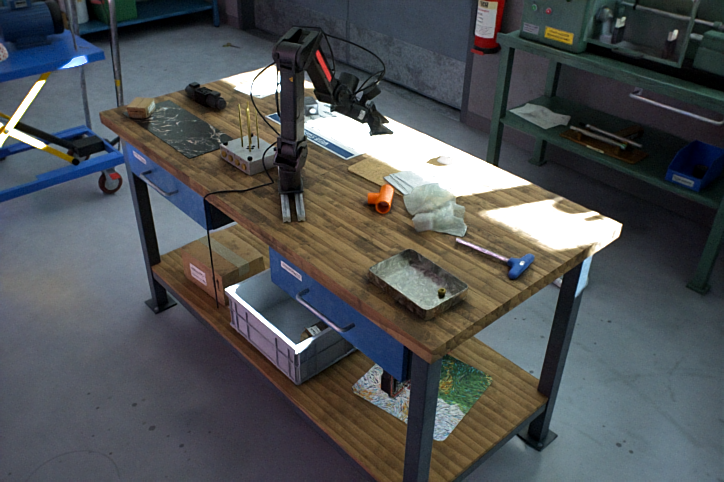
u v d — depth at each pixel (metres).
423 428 1.632
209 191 1.939
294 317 2.462
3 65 3.035
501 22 3.841
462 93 4.356
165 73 5.098
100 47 5.563
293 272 1.801
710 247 2.881
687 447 2.284
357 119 2.053
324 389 2.179
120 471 2.164
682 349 2.684
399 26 4.734
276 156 1.882
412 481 1.755
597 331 2.764
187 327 2.739
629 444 2.290
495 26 3.822
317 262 1.662
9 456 2.204
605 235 1.785
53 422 2.324
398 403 2.133
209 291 2.554
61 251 3.162
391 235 1.767
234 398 2.429
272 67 2.788
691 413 2.409
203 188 1.961
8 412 2.356
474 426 2.065
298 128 1.825
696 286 2.997
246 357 2.310
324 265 1.652
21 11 3.176
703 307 2.904
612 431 2.335
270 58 5.414
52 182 3.325
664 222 3.469
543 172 3.896
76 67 5.170
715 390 2.503
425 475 1.760
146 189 2.545
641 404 2.440
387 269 1.640
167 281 2.634
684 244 3.305
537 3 3.141
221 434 2.294
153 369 2.541
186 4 6.018
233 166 2.067
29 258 3.112
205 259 2.520
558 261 1.683
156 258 2.713
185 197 2.160
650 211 3.557
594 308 2.886
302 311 2.491
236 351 2.359
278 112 1.831
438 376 1.568
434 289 1.578
